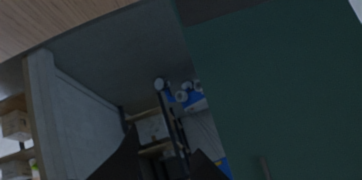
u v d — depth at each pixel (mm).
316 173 1157
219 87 1313
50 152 1393
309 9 1352
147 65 2295
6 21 251
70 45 1660
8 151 3272
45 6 257
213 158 4194
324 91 1242
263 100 1271
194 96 2474
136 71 2334
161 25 1801
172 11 1690
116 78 2334
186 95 2477
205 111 4377
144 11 1600
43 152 1398
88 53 1822
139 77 2468
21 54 1544
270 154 1208
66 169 1366
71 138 1727
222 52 1352
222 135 1257
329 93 1236
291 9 1364
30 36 290
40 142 1414
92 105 2313
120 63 2110
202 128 4326
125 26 1680
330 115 1211
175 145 2825
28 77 1524
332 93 1234
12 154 1554
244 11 1392
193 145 4280
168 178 4146
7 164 1647
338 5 1337
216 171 171
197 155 191
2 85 1775
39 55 1536
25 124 1884
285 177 1174
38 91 1491
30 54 1562
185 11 1431
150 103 3250
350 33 1292
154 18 1701
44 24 282
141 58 2146
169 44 2078
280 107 1253
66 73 1966
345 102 1214
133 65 2213
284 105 1253
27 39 293
